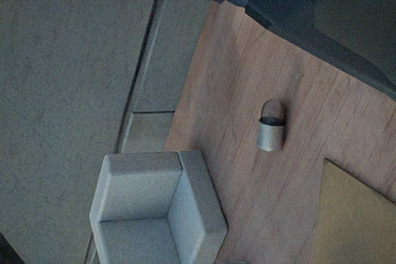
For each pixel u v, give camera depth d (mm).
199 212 666
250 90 620
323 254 530
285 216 578
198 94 711
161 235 714
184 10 691
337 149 514
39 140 757
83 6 662
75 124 754
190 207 678
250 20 616
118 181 679
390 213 463
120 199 696
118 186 683
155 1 680
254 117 616
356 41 87
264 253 609
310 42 84
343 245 508
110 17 677
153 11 688
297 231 563
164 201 712
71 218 848
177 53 723
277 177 587
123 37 695
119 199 695
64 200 825
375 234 477
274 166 590
